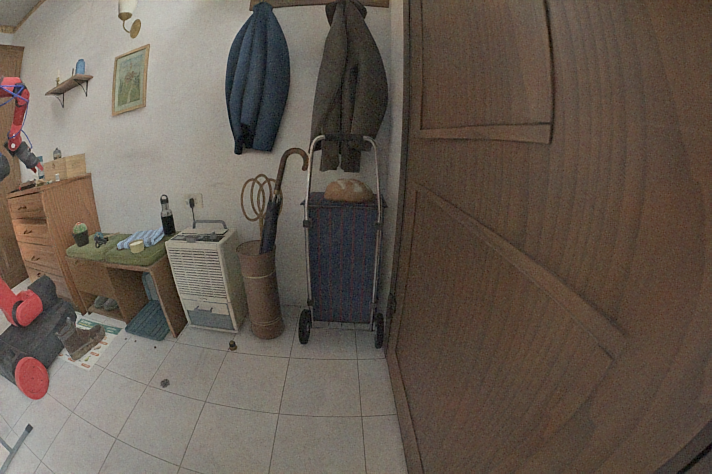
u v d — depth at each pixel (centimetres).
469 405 32.5
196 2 85.8
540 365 19.7
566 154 18.0
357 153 109.0
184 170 116.8
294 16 94.4
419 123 63.3
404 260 83.0
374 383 93.4
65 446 29.6
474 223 36.7
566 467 10.9
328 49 90.1
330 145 101.7
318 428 72.5
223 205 124.0
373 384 92.9
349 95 96.7
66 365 63.4
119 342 91.7
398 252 90.3
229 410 74.5
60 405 43.5
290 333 121.3
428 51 52.6
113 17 78.5
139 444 48.5
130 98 99.8
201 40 94.5
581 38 12.4
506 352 26.3
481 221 35.6
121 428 50.9
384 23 97.2
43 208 73.9
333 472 56.2
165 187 119.0
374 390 89.9
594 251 15.1
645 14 5.1
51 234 79.9
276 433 68.6
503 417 23.4
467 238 40.1
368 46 92.9
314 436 69.1
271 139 105.3
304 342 108.7
